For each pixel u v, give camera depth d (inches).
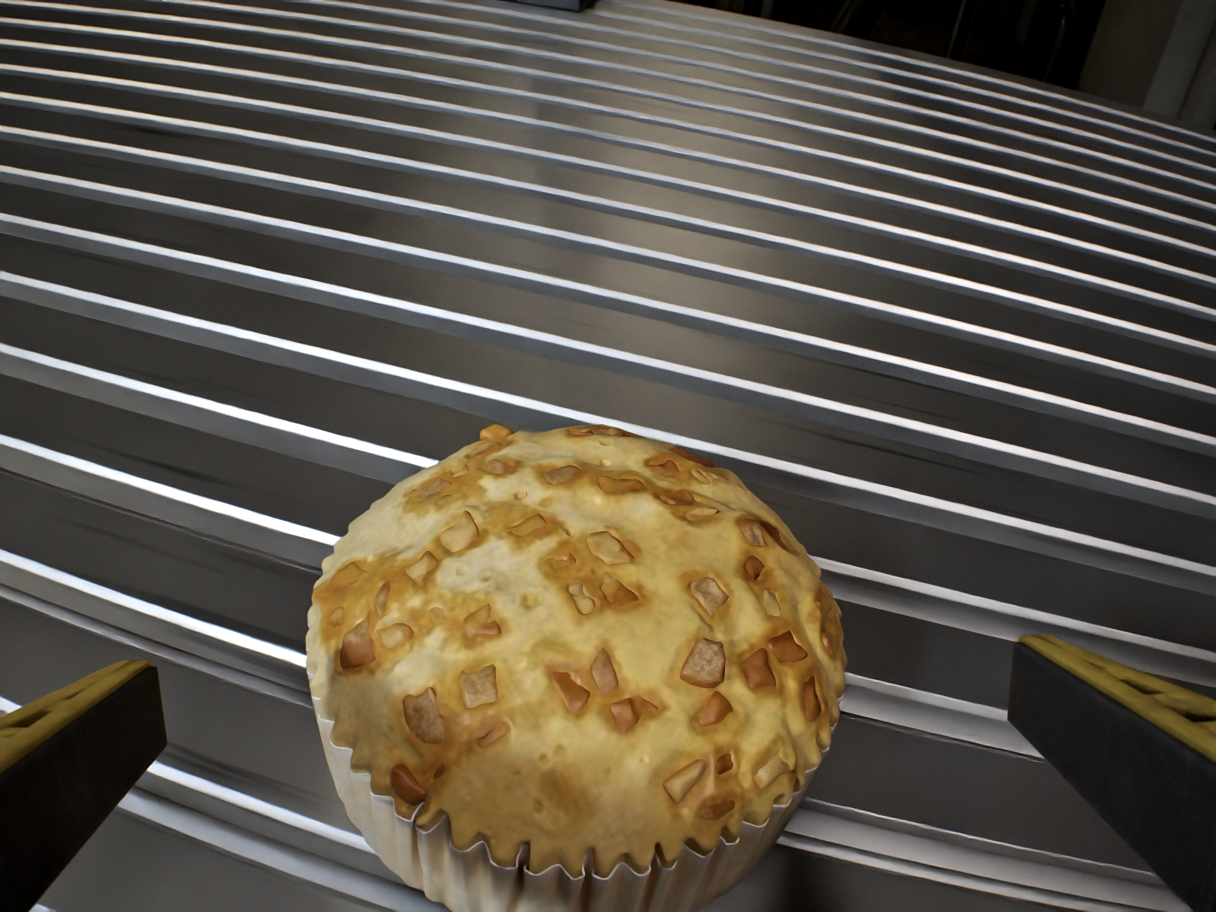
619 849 4.74
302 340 9.90
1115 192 16.06
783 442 9.43
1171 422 10.52
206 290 10.45
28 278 10.31
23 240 10.94
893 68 20.01
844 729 6.88
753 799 5.00
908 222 13.80
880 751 6.75
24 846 2.93
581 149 14.49
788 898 5.81
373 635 5.26
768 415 9.75
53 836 3.13
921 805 6.42
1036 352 11.60
